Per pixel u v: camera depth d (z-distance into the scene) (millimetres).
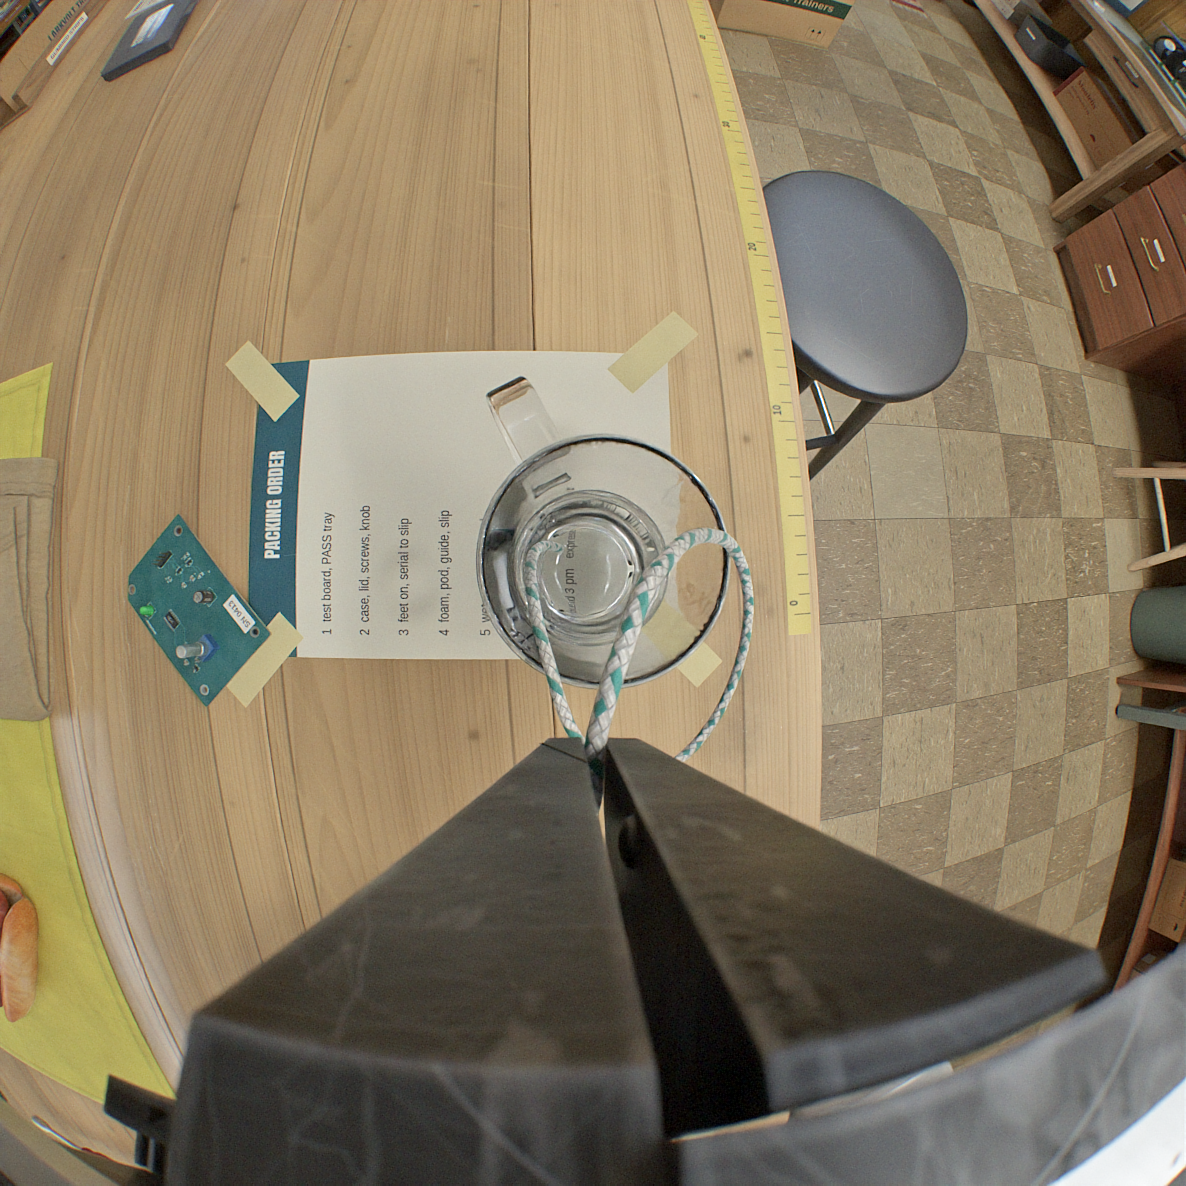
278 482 261
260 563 259
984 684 1274
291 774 259
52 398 245
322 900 258
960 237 1306
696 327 284
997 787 1277
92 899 240
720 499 283
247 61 258
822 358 566
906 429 1262
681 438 281
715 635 281
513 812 55
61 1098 214
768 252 289
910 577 1254
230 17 255
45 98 231
